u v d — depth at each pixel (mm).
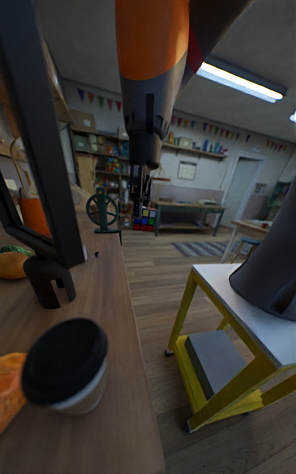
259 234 1534
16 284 313
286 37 1355
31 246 207
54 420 142
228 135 3228
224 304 382
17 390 145
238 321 337
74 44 1635
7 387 139
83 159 1476
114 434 137
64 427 138
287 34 1330
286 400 783
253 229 1526
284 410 744
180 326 734
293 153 3831
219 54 1583
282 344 280
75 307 271
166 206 2951
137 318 1181
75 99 2344
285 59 1565
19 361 163
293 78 1795
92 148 2543
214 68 1708
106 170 2765
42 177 119
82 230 700
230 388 367
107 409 152
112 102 2462
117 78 2091
